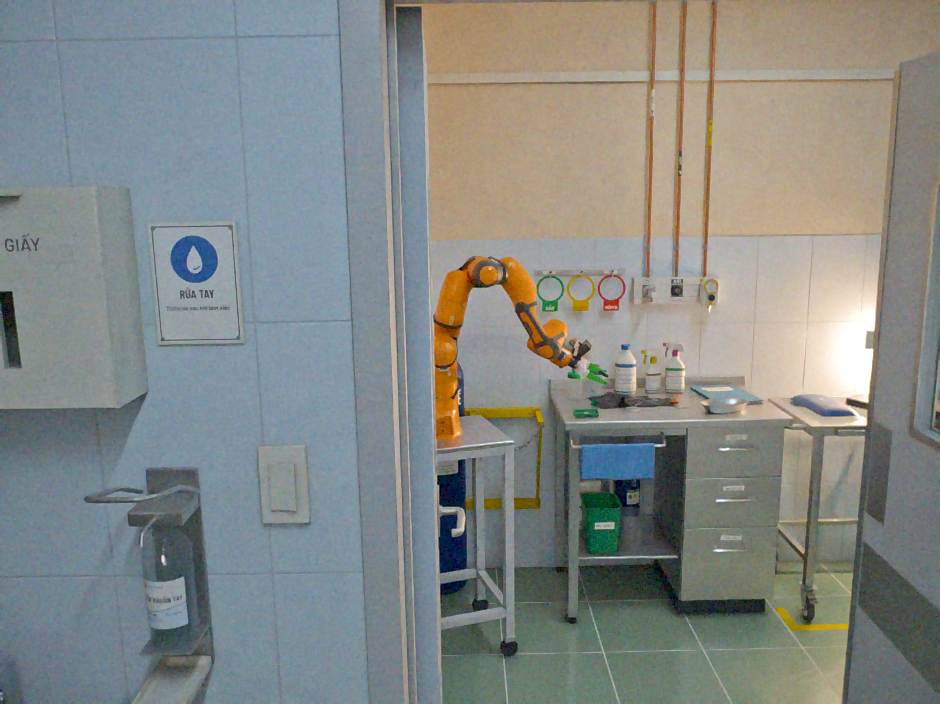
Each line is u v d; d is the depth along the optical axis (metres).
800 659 2.997
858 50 3.366
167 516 1.105
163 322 1.133
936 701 1.653
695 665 2.972
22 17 1.057
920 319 1.703
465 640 3.169
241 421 1.167
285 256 1.122
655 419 3.104
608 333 3.587
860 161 3.455
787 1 3.325
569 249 3.513
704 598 3.265
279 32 1.065
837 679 2.867
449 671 2.960
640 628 3.237
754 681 2.866
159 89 1.077
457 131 3.412
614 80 3.356
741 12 3.332
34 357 1.034
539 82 3.373
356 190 1.096
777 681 2.863
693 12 3.330
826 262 3.536
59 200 0.996
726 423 3.091
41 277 1.014
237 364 1.151
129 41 1.064
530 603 3.454
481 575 3.287
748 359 3.618
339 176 1.102
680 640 3.143
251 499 1.191
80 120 1.083
